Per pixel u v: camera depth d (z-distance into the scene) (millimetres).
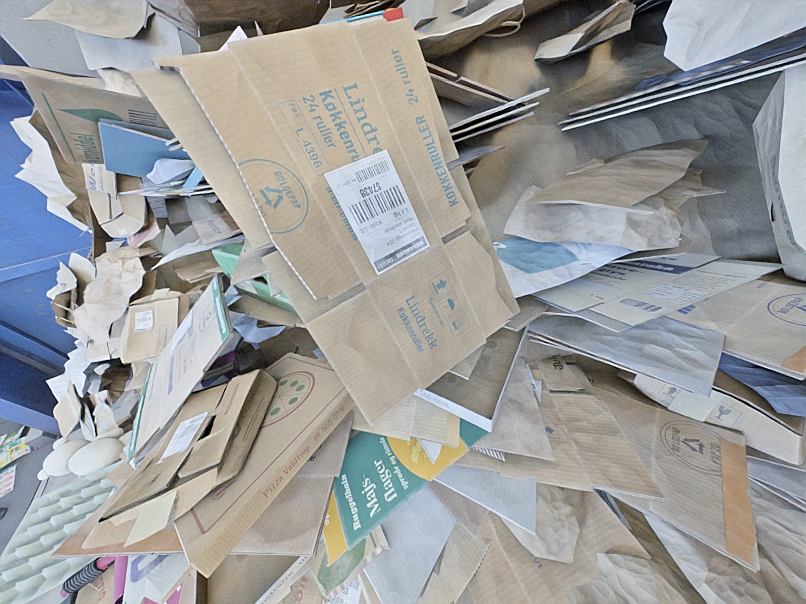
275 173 293
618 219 498
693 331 562
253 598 481
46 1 1492
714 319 570
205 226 1028
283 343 839
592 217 528
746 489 457
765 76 777
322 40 306
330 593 469
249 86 281
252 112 283
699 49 429
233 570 516
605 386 623
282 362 685
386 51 335
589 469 474
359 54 322
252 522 355
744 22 412
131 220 1121
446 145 385
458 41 560
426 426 506
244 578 504
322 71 307
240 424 452
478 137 645
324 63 307
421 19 616
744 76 494
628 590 476
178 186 1070
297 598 713
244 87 280
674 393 556
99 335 1155
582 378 627
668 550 545
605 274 604
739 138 698
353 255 333
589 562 505
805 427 501
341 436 521
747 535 431
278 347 821
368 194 335
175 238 1403
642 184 500
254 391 524
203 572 316
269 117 289
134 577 434
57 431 1994
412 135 355
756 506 558
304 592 717
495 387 509
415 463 503
